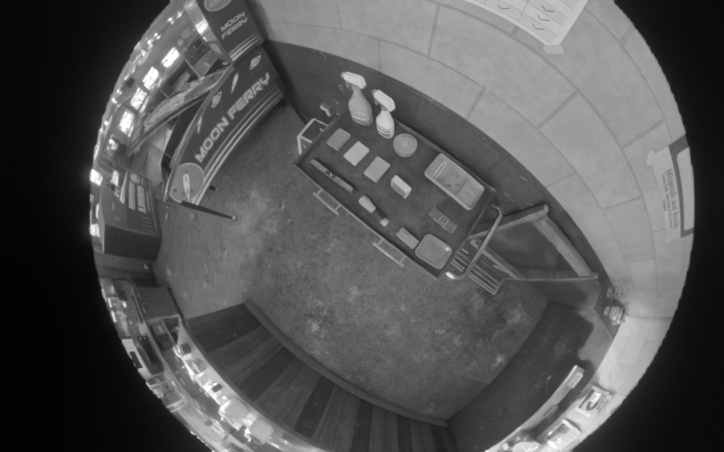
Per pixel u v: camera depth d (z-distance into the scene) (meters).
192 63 2.420
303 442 0.351
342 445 0.448
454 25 0.316
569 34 0.132
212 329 0.702
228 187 1.615
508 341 1.346
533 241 0.919
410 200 0.740
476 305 1.441
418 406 1.174
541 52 0.229
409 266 1.511
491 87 0.427
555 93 0.289
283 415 0.492
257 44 0.646
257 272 1.447
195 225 1.501
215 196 1.589
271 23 0.589
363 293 1.454
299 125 1.776
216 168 1.053
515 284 1.479
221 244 1.480
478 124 0.592
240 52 0.591
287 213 1.576
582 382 0.358
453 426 0.944
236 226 1.530
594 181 0.355
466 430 0.787
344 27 0.498
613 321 0.400
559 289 1.079
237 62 0.668
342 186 0.726
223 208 1.563
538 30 0.185
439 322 1.409
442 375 1.278
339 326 1.382
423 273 1.501
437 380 1.264
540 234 0.814
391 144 0.790
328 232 1.553
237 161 1.683
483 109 0.520
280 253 1.498
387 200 0.738
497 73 0.373
